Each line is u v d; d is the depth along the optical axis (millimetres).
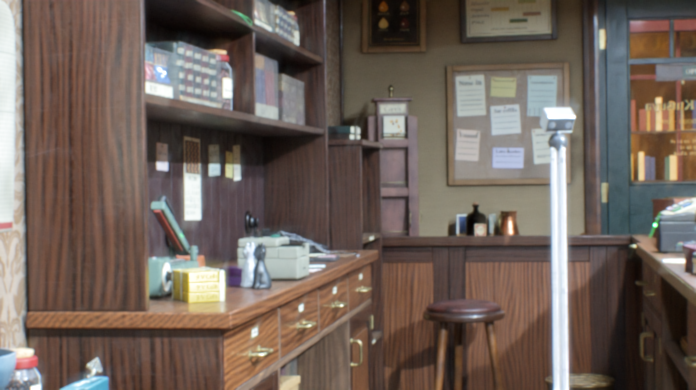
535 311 5314
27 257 2686
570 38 6560
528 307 5319
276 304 3003
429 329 5387
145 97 2635
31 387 2316
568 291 5291
